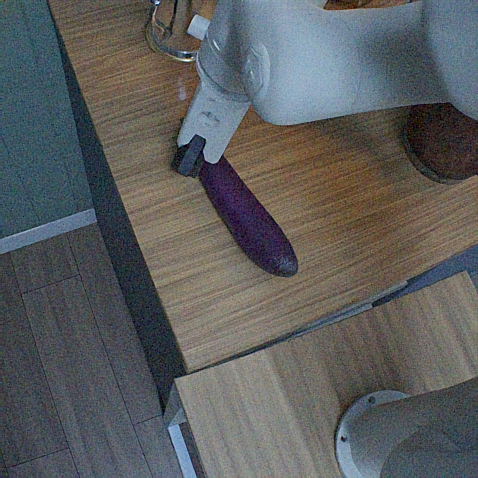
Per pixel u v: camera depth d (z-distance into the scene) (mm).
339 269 591
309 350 604
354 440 540
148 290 728
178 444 1220
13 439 1325
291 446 557
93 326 1469
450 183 637
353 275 588
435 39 208
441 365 599
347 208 624
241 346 551
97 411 1370
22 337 1445
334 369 595
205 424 565
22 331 1452
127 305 1476
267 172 640
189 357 544
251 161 645
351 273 589
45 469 1297
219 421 567
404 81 346
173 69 700
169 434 1353
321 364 597
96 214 1480
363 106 353
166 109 672
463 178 617
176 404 664
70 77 859
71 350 1437
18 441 1324
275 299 573
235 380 587
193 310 565
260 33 333
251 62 338
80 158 1263
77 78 690
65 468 1302
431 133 582
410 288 989
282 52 317
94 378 1408
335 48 319
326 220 616
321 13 331
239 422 567
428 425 318
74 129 1152
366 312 626
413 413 427
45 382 1396
